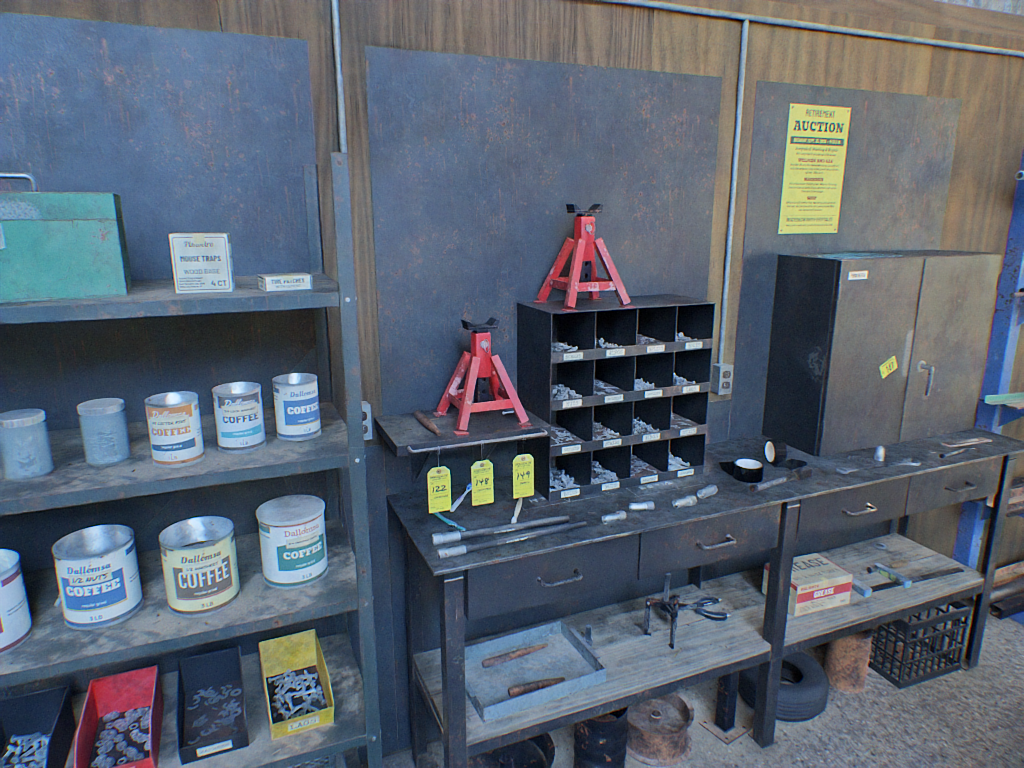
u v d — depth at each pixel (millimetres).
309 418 1631
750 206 2384
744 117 2296
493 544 1759
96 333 1694
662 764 2288
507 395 1938
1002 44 2687
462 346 2081
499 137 1980
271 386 1887
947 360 2549
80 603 1490
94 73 1575
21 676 1378
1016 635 2991
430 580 2220
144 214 1677
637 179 2187
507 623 2377
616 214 2185
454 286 2028
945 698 2606
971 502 3211
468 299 2054
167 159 1670
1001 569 3328
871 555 2859
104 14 1560
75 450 1562
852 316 2306
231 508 1919
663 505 2019
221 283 1451
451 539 1784
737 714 2523
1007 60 2717
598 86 2064
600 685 2080
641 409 2299
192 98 1662
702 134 2243
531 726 1946
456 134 1930
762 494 2097
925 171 2674
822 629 2361
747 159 2338
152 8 1593
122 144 1627
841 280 2249
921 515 3158
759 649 2256
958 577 2690
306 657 1949
